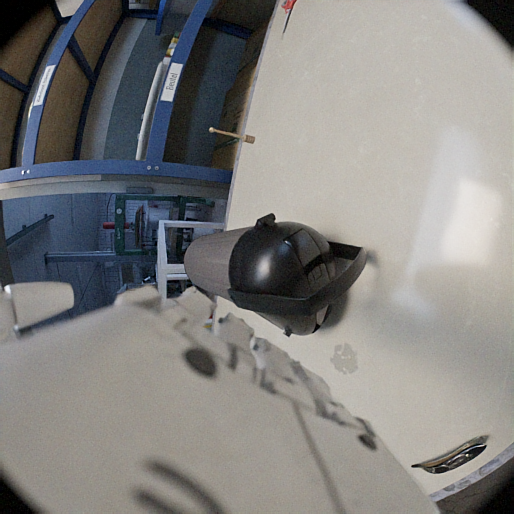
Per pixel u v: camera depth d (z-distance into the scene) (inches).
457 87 2.94
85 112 20.73
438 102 3.98
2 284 21.29
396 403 6.10
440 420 4.07
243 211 18.86
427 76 3.84
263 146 15.47
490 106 2.09
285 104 12.49
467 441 2.56
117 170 17.03
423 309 5.80
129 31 15.93
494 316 3.25
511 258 2.78
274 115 13.84
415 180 5.84
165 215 144.67
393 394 6.34
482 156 3.20
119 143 27.93
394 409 6.10
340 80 7.89
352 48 6.41
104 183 29.28
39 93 7.33
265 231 8.04
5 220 48.85
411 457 4.44
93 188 28.48
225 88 31.91
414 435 4.81
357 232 8.55
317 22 7.65
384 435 6.11
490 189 3.24
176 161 34.82
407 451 4.75
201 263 12.90
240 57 29.26
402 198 6.46
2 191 16.11
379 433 6.37
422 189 5.64
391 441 5.67
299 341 12.13
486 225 3.59
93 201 224.39
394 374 6.51
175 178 36.17
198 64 26.91
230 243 9.85
